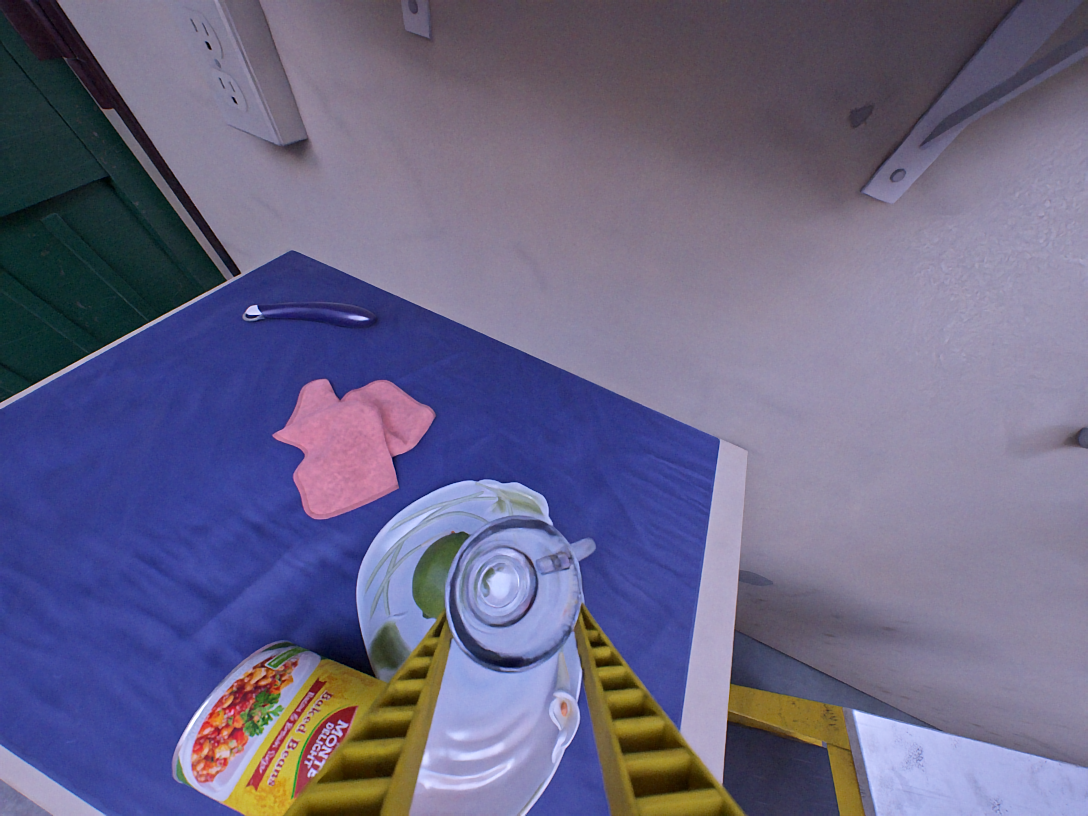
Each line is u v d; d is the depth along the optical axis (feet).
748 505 1.910
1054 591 1.478
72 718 0.765
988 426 1.070
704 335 1.225
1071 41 0.457
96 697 0.789
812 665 3.664
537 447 1.366
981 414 1.051
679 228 0.997
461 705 0.877
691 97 0.783
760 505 1.866
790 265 0.956
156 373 1.261
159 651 0.851
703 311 1.159
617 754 0.313
